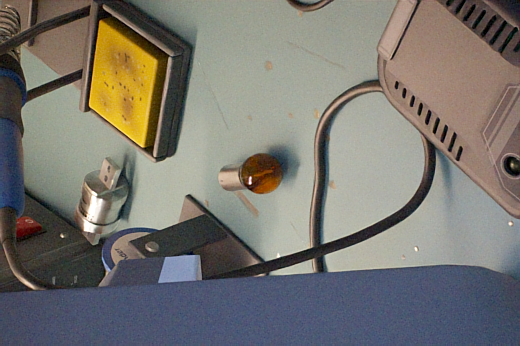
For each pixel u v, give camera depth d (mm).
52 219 871
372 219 673
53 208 893
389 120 644
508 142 555
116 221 824
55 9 813
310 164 694
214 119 741
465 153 574
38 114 873
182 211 781
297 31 673
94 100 786
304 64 676
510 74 542
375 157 658
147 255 725
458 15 553
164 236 741
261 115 711
